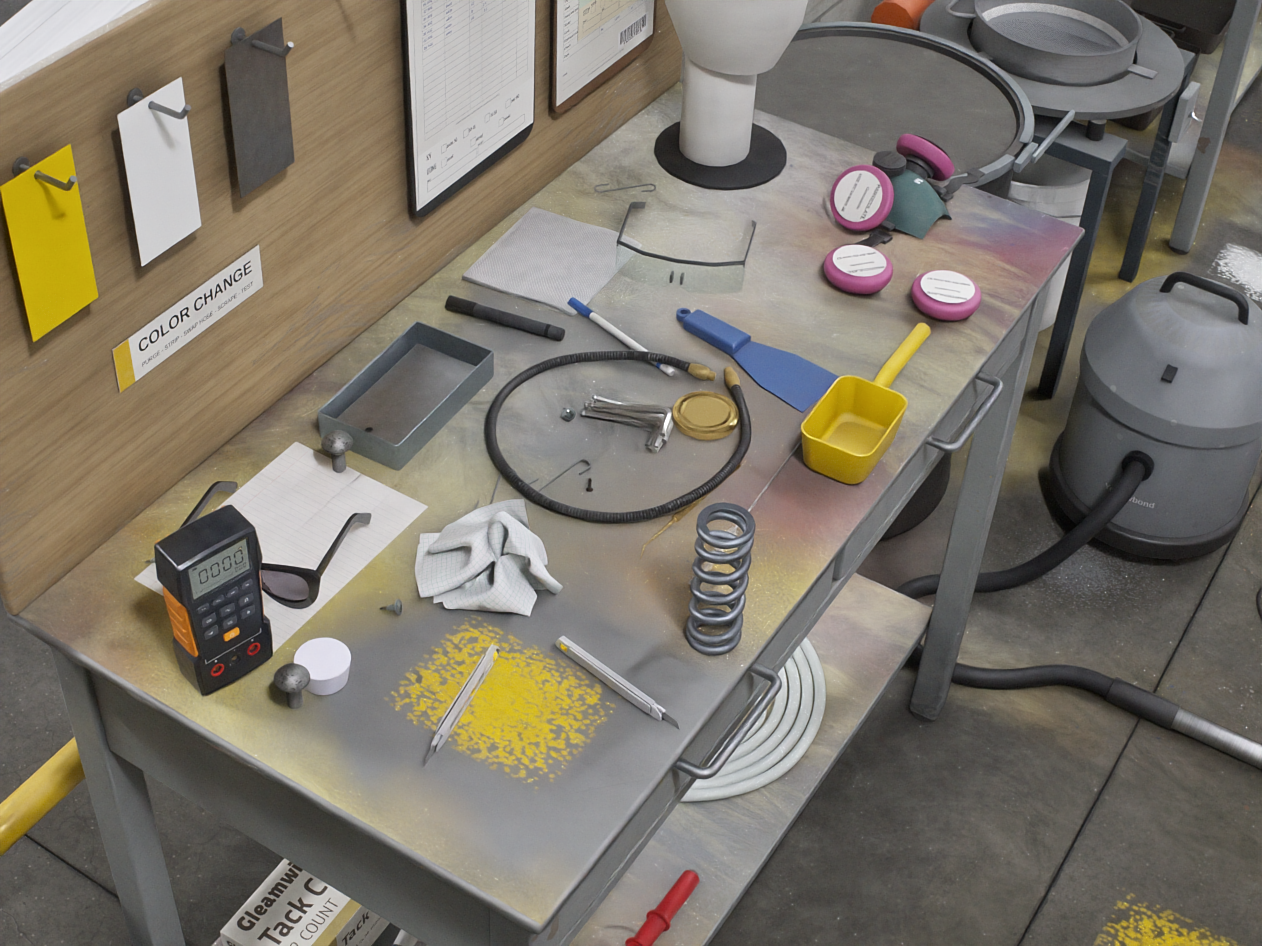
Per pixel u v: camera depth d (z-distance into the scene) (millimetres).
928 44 2837
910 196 2109
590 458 1793
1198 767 2681
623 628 1622
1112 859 2546
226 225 1639
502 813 1460
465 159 1936
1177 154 3647
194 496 1723
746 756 2388
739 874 2262
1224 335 2760
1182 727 2709
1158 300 2820
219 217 1625
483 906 1468
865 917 2455
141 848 1835
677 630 1624
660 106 2316
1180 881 2520
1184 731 2711
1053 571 2988
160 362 1631
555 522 1722
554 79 2040
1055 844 2562
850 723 2460
